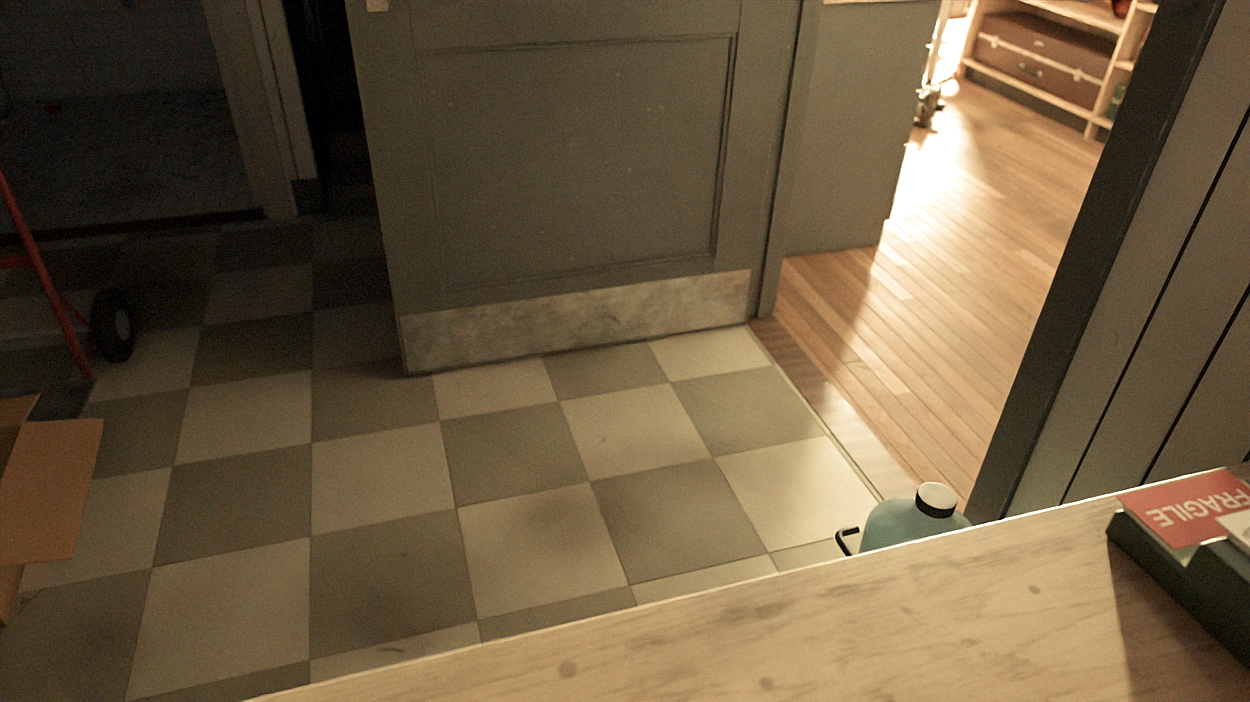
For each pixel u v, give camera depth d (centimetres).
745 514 179.8
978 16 434.0
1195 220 103.2
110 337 209.4
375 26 166.0
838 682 47.1
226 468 187.9
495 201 196.8
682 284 225.5
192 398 208.4
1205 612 50.3
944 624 50.5
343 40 360.0
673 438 199.8
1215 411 104.4
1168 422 111.1
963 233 295.1
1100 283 117.1
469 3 168.7
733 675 47.3
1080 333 122.3
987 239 291.6
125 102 390.4
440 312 208.1
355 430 199.7
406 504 179.8
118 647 149.1
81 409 203.1
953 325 244.5
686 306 230.3
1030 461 137.6
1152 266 109.9
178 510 177.0
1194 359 106.1
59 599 157.4
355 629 153.4
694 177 209.0
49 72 384.2
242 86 264.0
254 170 284.2
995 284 265.2
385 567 165.5
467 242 200.7
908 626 50.4
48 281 193.9
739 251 224.9
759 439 200.2
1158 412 112.4
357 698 45.7
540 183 197.5
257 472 187.0
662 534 174.3
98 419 179.7
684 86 194.2
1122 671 48.1
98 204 299.3
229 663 147.0
